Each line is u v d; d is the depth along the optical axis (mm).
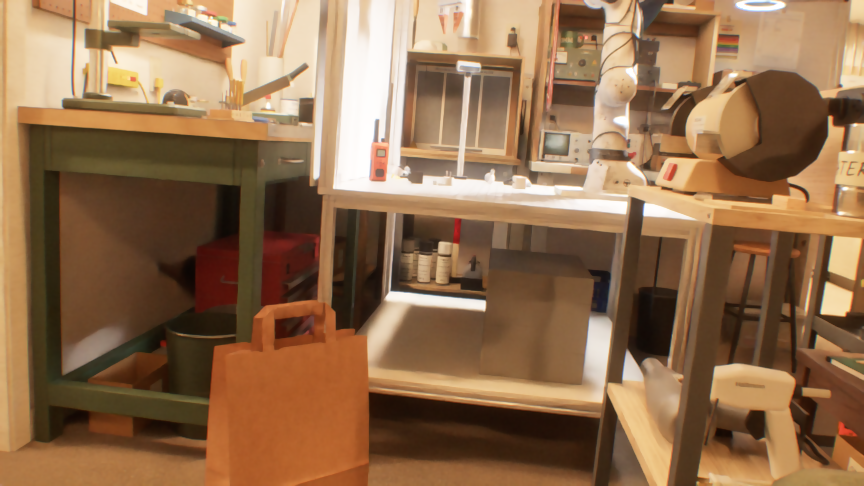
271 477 1314
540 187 2475
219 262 2256
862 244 2698
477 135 3257
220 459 1339
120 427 1767
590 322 2482
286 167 1872
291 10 3430
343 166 1949
